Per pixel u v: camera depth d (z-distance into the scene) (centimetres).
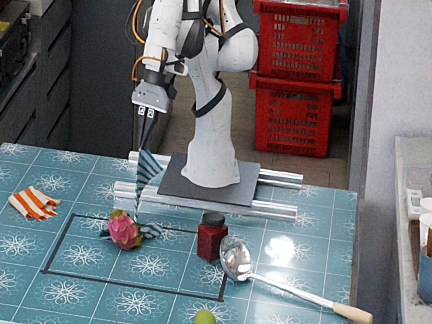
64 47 553.8
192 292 336.8
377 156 406.0
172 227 369.0
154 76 351.1
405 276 319.9
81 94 575.2
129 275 342.3
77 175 395.3
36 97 507.2
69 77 569.4
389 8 392.5
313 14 610.6
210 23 375.2
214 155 383.1
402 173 375.7
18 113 479.3
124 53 567.4
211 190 383.0
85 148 582.2
